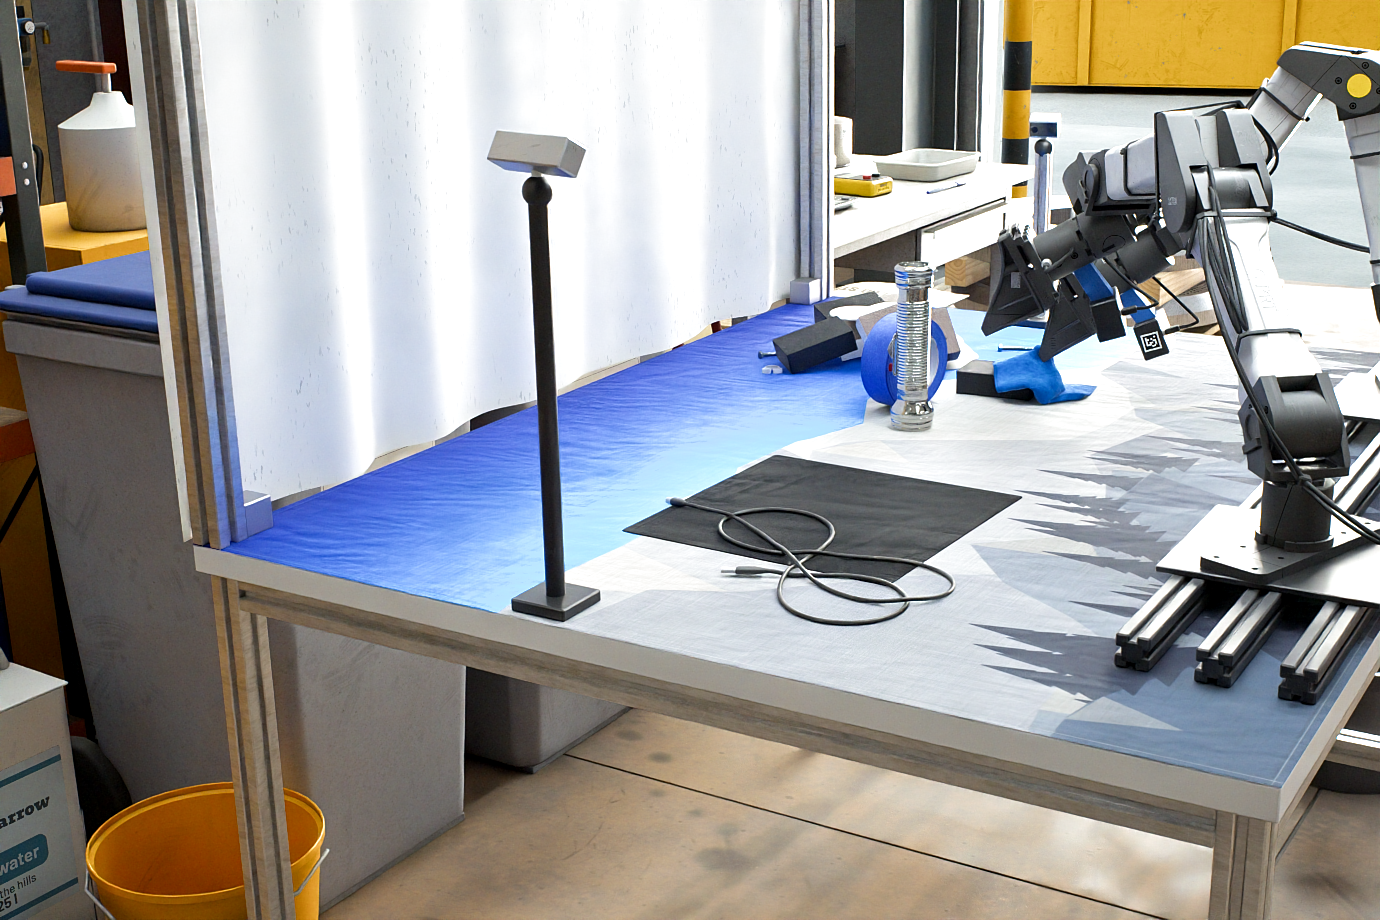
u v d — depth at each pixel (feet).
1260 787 4.326
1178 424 7.226
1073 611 5.381
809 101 9.303
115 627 8.666
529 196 5.104
